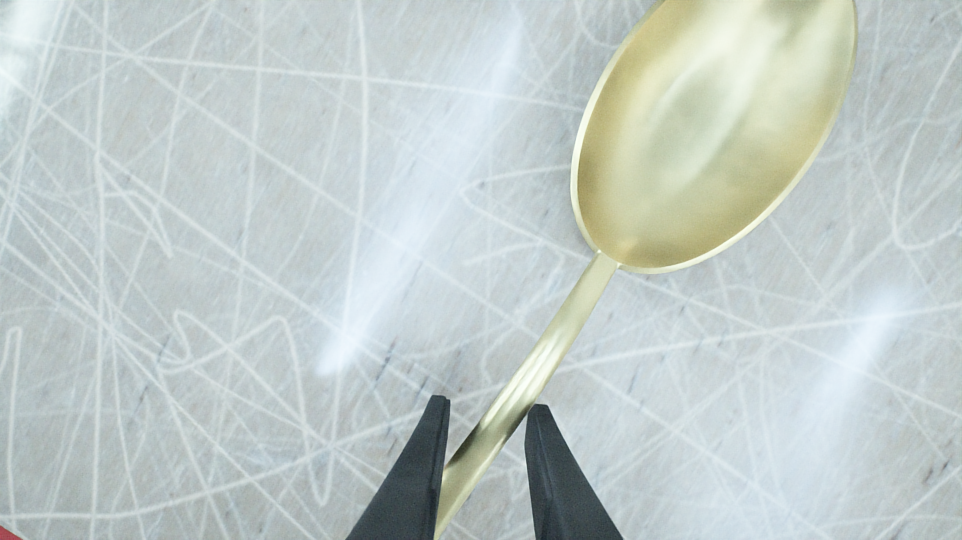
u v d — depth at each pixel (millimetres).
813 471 145
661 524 146
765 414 144
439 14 143
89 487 150
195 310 147
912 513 144
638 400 145
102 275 148
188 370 148
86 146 147
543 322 145
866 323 143
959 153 141
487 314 145
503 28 143
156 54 145
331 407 147
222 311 147
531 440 117
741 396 144
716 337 144
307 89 145
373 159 145
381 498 86
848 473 144
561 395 146
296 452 148
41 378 149
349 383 147
